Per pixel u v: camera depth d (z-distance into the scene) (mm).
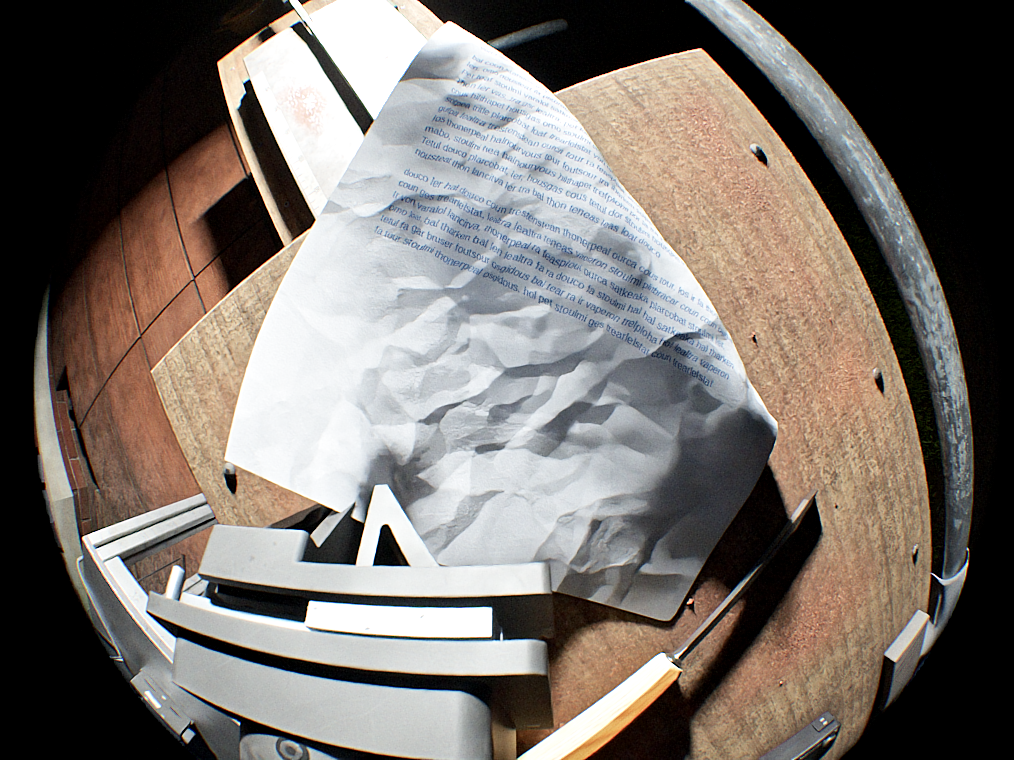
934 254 3480
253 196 880
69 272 840
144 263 866
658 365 181
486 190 175
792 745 198
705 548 201
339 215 167
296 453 123
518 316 184
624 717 184
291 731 64
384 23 414
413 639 84
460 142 171
